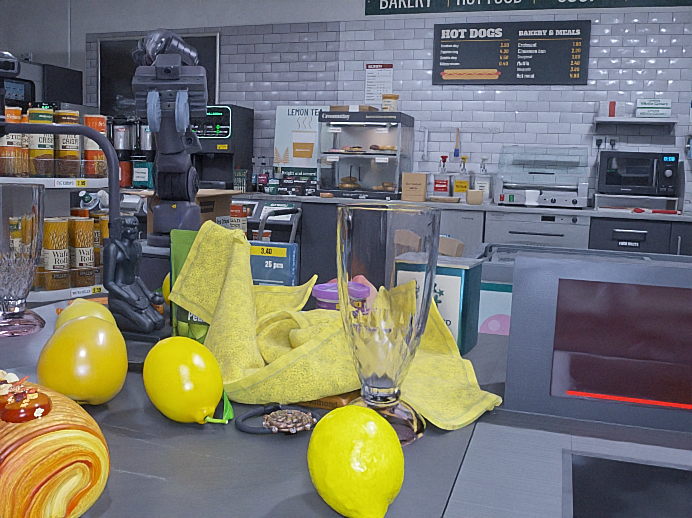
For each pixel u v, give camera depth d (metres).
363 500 0.379
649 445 0.527
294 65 5.169
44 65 5.366
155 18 5.518
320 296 0.745
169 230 1.414
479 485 0.452
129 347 0.766
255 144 5.350
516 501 0.430
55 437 0.353
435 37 4.787
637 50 4.393
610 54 4.452
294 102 5.204
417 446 0.515
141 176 5.225
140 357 0.728
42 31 5.897
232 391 0.578
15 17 5.975
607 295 0.572
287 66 5.187
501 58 4.660
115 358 0.553
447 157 4.717
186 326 0.747
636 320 0.566
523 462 0.491
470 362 0.702
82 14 5.742
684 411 0.555
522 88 4.657
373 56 4.969
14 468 0.334
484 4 4.663
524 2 4.577
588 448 0.519
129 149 5.308
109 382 0.546
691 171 4.377
